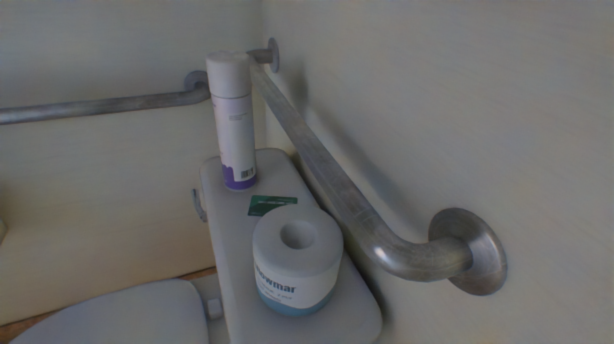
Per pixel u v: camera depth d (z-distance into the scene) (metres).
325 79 0.454
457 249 0.242
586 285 0.177
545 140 0.183
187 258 1.106
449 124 0.250
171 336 0.642
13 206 0.756
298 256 0.330
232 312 0.377
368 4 0.321
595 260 0.171
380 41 0.314
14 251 0.832
